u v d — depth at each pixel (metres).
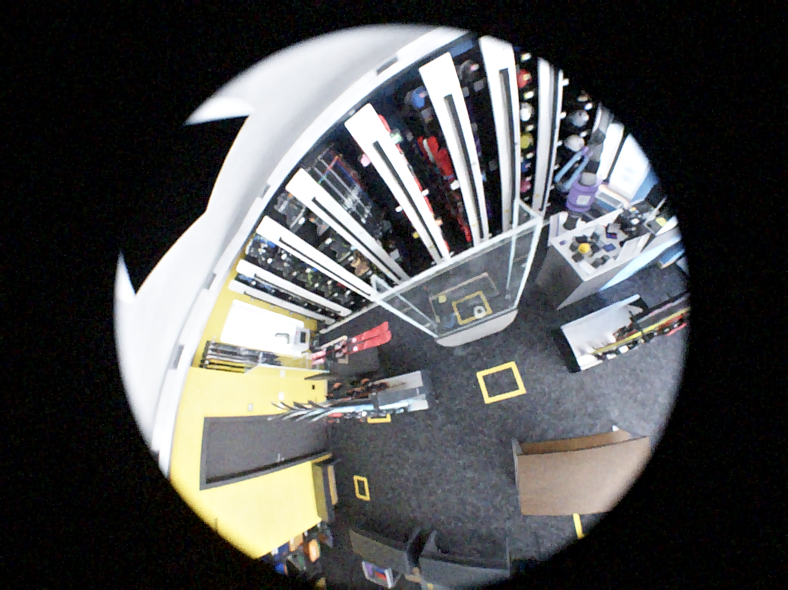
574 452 0.822
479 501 1.263
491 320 1.083
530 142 1.130
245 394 1.835
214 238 1.011
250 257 1.892
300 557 1.197
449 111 0.861
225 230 1.233
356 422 2.525
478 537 1.059
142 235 0.181
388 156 1.106
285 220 1.713
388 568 0.980
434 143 1.401
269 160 1.060
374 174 2.867
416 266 3.056
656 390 0.744
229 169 0.535
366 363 2.435
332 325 3.830
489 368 1.832
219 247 1.371
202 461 1.001
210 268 1.428
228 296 2.425
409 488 1.692
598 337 1.168
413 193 1.502
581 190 1.054
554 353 1.486
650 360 0.858
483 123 1.187
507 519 1.035
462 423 1.748
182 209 0.300
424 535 1.309
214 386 1.511
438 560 0.854
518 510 1.032
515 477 1.212
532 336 1.682
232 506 0.978
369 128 0.921
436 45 0.720
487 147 1.426
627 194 1.061
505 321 1.202
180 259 0.557
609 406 0.988
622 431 0.770
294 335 3.102
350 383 2.499
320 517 1.626
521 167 1.433
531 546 0.774
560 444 1.046
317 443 2.509
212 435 1.278
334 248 2.081
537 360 1.566
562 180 1.573
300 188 1.204
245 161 0.641
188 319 1.231
